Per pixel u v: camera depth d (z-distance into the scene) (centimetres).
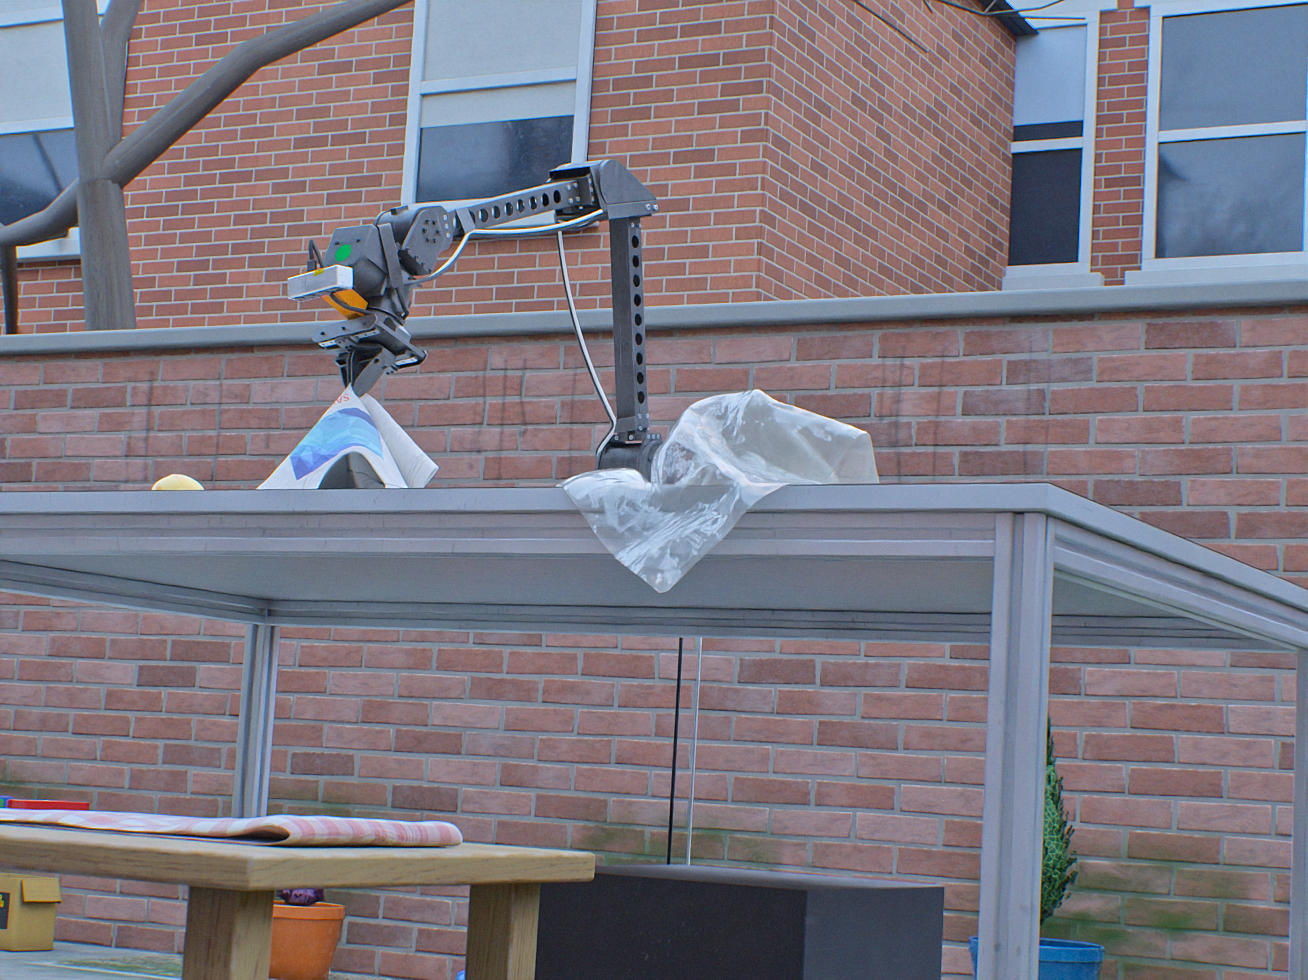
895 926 270.4
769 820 589.6
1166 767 545.8
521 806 622.3
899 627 313.3
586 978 260.7
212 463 683.5
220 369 686.7
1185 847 541.1
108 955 651.9
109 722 688.6
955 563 242.0
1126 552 214.1
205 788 670.0
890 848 573.8
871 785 578.2
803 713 588.8
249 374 681.5
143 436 696.5
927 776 571.8
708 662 602.6
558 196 316.3
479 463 641.9
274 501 230.3
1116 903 546.8
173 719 678.2
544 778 620.2
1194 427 552.6
